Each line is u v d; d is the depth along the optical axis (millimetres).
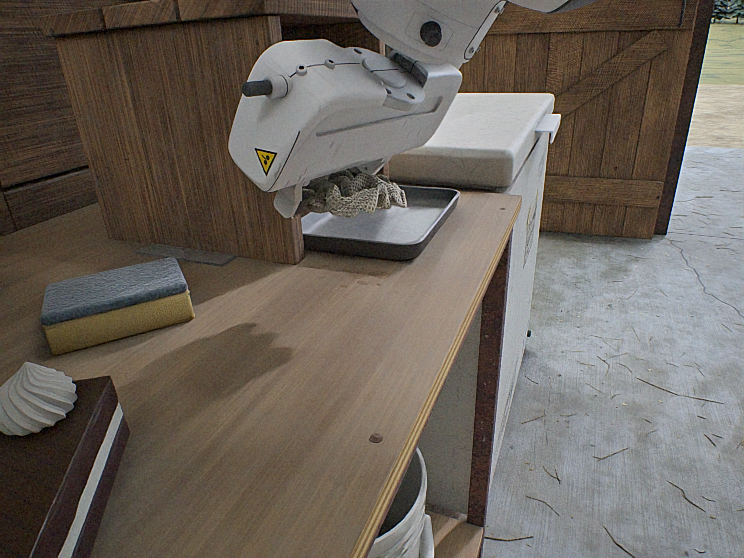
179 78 442
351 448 260
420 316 382
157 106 465
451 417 933
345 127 305
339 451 258
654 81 2221
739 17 43541
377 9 261
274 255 486
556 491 1172
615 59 2222
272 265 484
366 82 278
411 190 643
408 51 280
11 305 430
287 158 269
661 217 2589
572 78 2338
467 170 723
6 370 338
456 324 369
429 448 990
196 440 270
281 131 261
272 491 236
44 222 651
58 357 351
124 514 227
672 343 1706
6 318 408
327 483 240
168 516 225
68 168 691
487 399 782
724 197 3178
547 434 1345
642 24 2127
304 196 356
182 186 496
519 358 1463
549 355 1679
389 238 525
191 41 421
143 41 441
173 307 378
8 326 395
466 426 928
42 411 216
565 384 1535
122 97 478
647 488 1163
